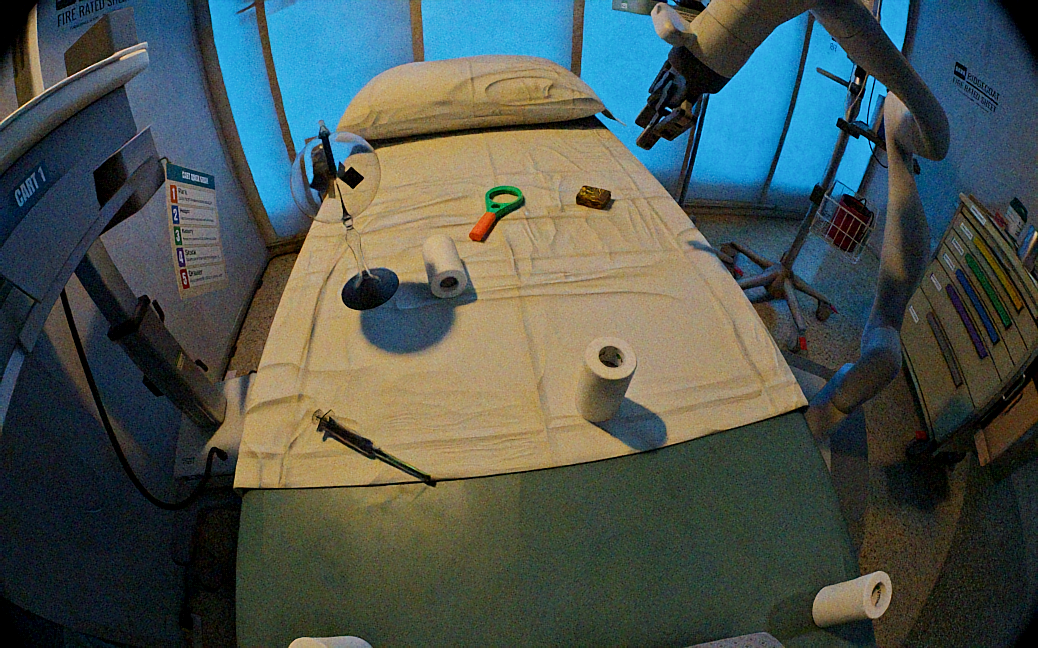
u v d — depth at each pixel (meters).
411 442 0.339
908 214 0.323
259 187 1.348
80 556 0.292
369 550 0.273
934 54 0.652
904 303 0.414
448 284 0.458
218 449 0.644
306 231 1.583
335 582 0.250
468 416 0.358
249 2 0.725
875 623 0.527
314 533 0.276
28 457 0.224
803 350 1.237
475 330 0.426
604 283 0.476
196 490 0.511
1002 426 0.406
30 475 0.216
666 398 0.368
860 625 0.180
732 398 0.365
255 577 0.239
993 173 0.595
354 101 0.719
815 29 0.969
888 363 0.442
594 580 0.261
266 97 1.059
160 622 0.461
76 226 0.171
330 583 0.249
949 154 0.894
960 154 0.806
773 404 0.357
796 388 0.367
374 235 0.548
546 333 0.423
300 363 0.394
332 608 0.234
